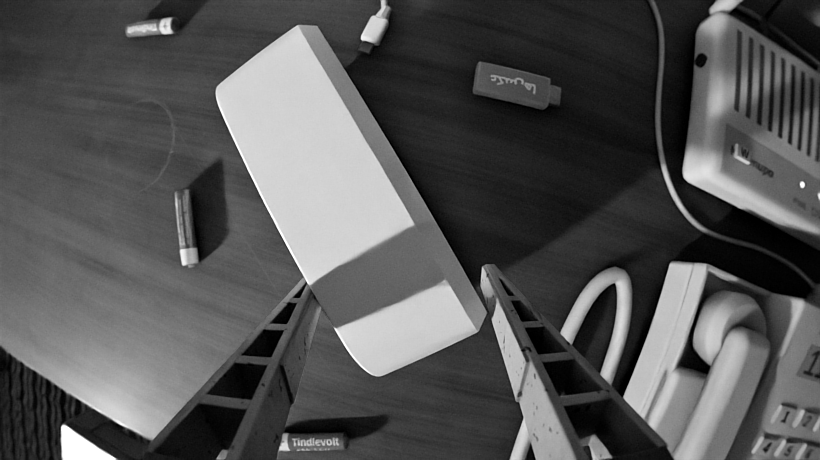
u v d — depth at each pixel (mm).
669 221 183
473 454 188
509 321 102
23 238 199
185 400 194
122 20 194
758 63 148
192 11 192
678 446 137
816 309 123
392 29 188
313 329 117
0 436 766
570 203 185
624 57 183
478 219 187
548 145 185
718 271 147
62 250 197
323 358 191
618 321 178
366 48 184
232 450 58
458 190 187
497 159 186
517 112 186
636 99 183
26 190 199
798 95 147
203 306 193
